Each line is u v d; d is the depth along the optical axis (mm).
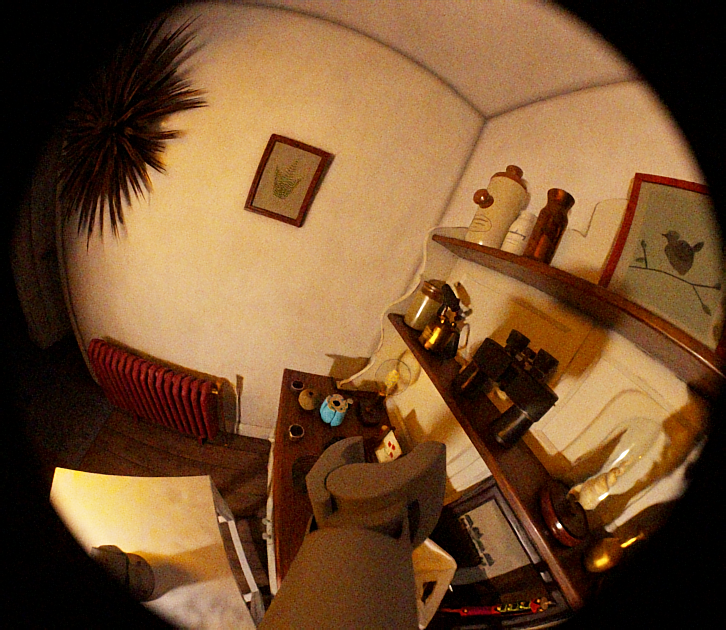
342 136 535
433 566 173
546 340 291
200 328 729
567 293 215
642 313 86
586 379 199
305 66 351
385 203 696
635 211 117
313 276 769
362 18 217
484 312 456
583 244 232
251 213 591
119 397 560
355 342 975
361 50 344
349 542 53
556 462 186
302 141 513
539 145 338
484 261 418
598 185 200
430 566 176
